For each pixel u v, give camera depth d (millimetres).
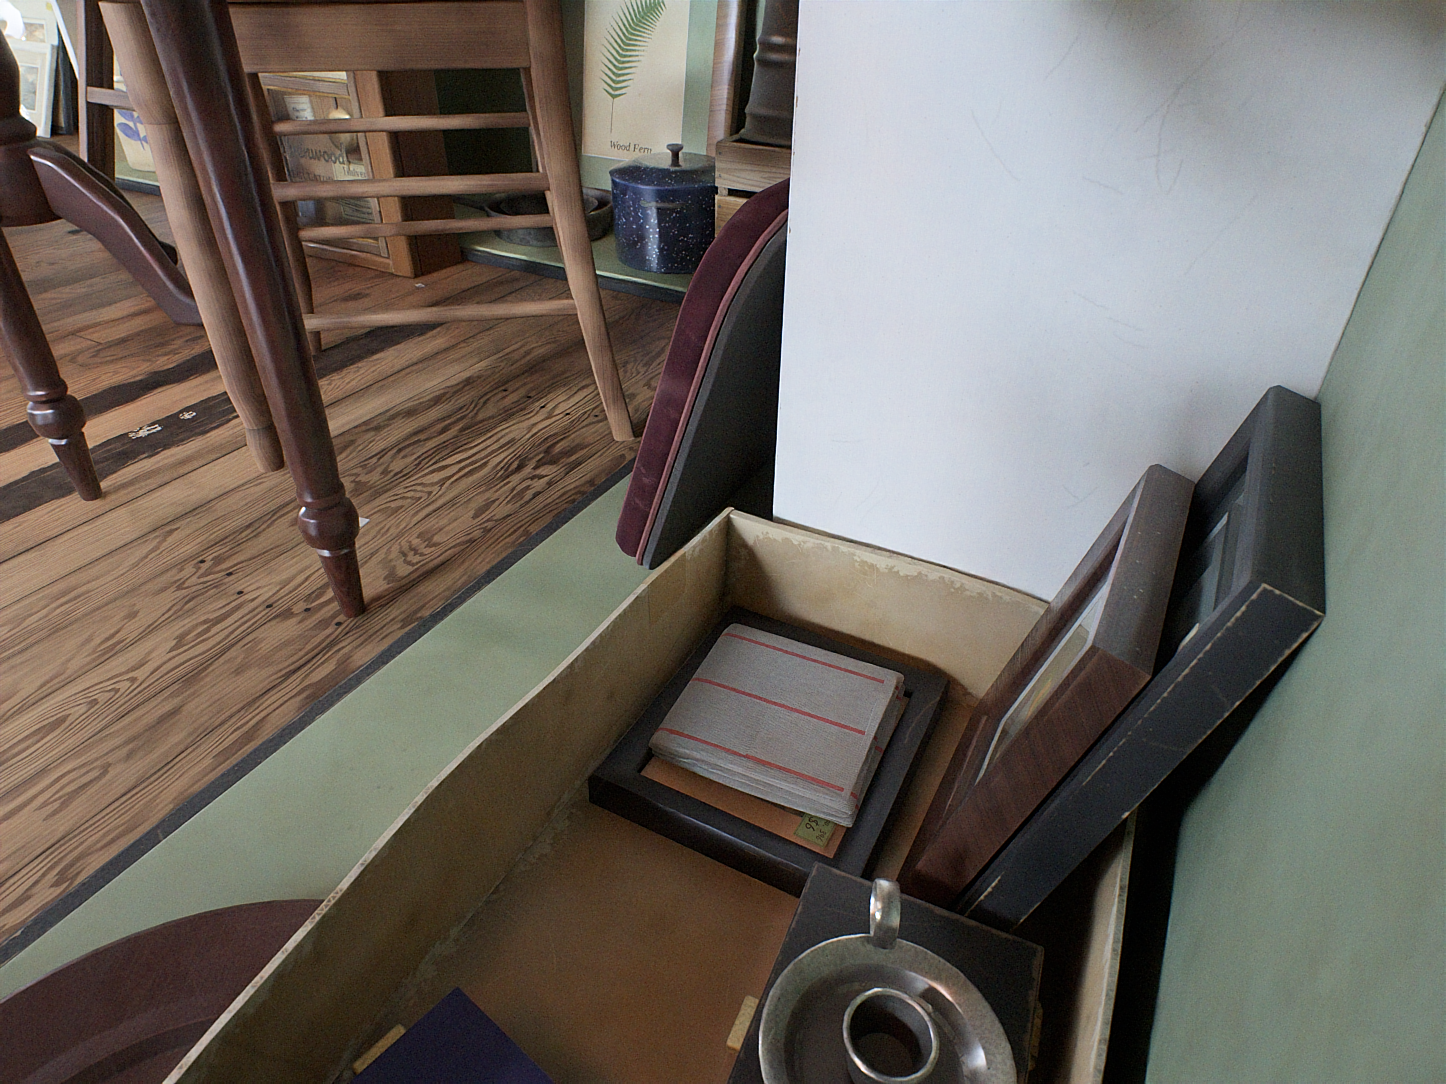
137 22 696
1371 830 189
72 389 1084
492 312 888
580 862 504
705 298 561
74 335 1222
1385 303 352
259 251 563
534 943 462
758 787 516
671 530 727
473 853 460
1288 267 425
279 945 460
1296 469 365
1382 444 285
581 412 1046
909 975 388
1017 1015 385
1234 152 414
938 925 419
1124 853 412
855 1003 357
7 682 671
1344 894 193
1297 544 318
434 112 1365
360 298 1350
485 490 902
